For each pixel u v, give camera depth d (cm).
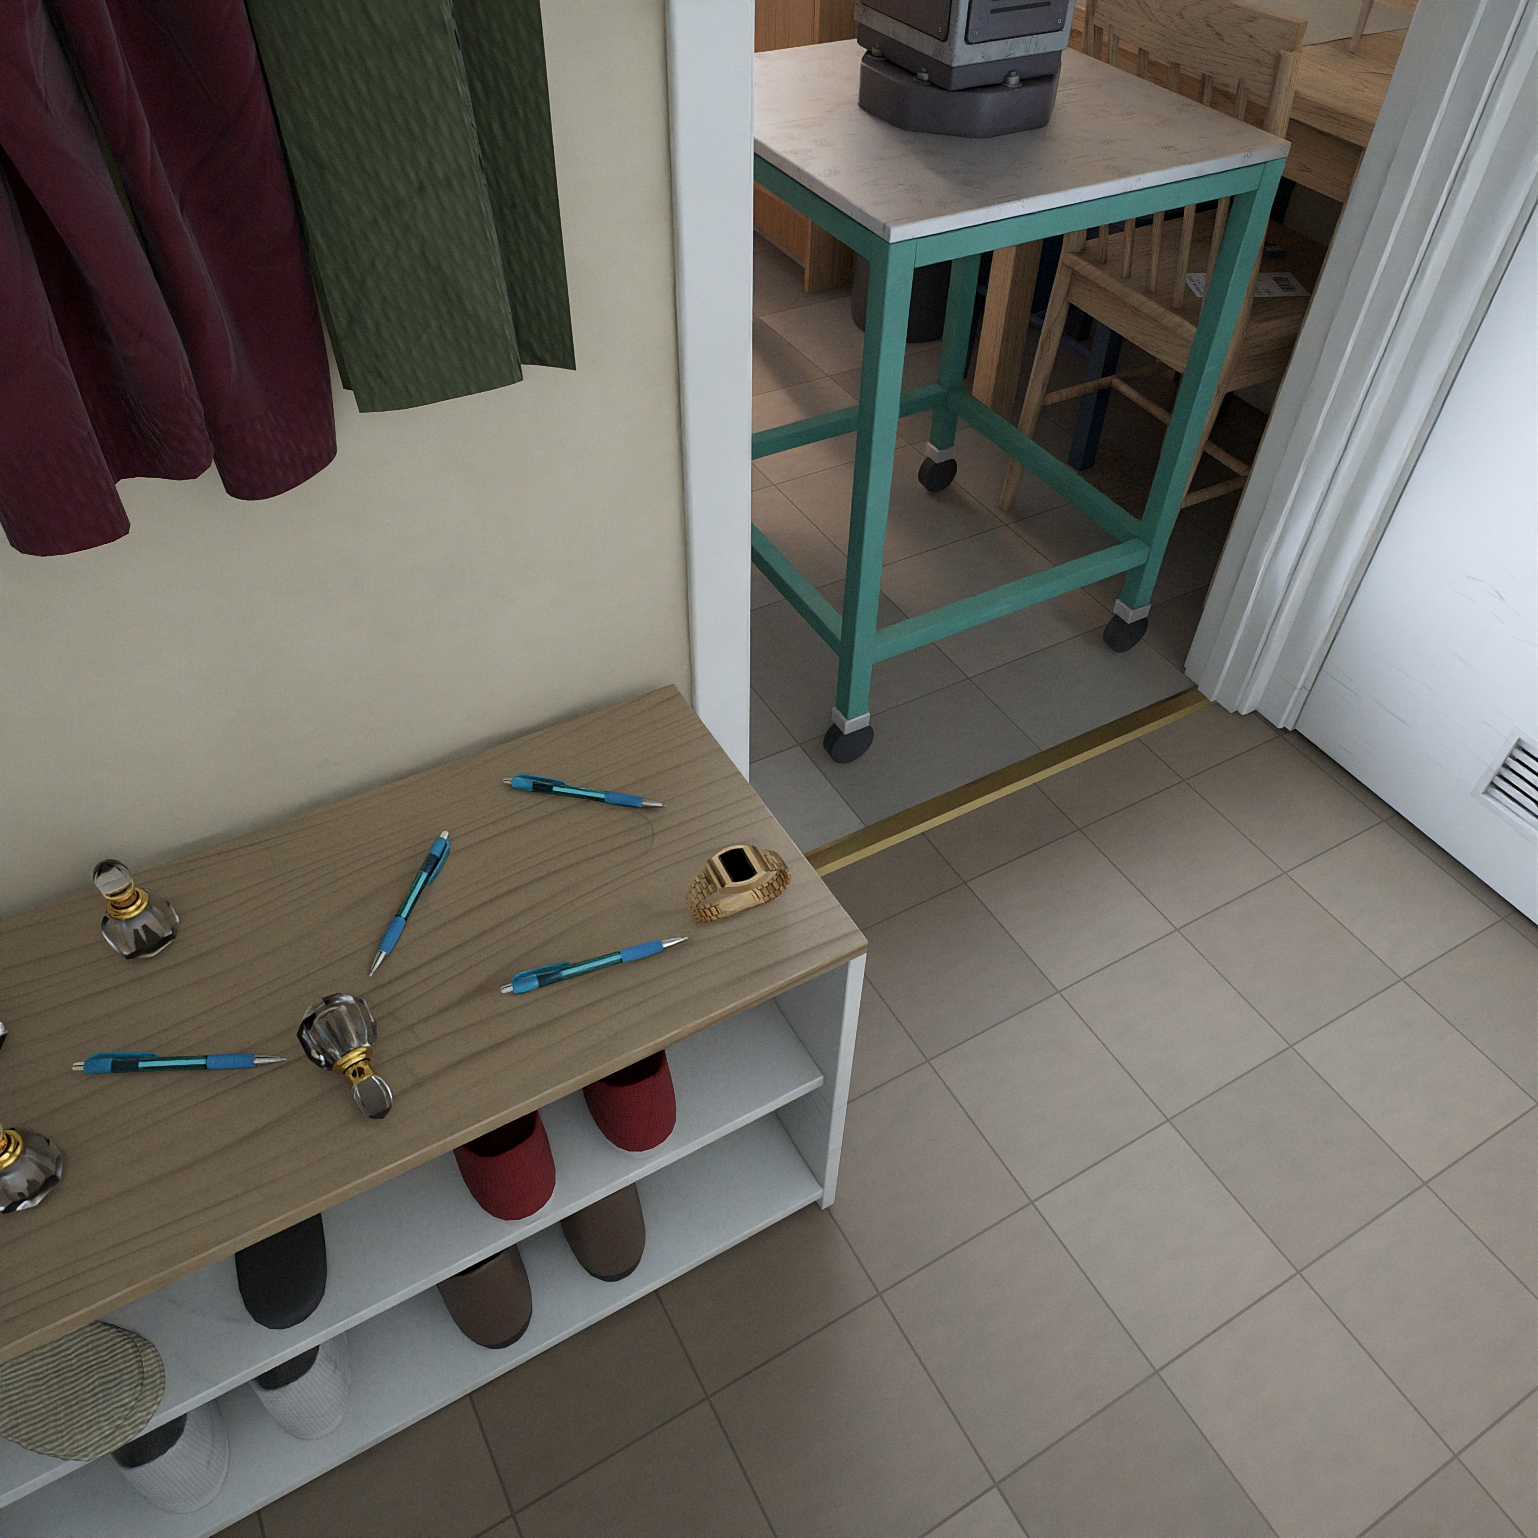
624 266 83.2
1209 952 146.9
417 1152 77.8
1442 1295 118.6
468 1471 105.6
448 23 61.1
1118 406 239.9
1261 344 162.8
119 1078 80.8
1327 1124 131.2
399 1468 105.6
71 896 91.3
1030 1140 129.0
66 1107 79.3
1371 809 164.5
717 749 104.2
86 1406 85.5
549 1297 111.7
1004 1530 103.6
